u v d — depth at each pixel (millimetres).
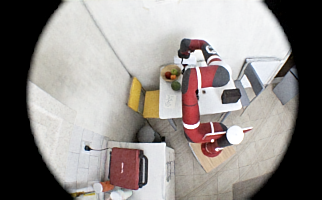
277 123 1214
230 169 1154
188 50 788
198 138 649
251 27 800
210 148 744
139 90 1332
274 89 1436
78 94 651
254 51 1051
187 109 561
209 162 832
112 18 810
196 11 772
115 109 1092
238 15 730
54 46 446
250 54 1103
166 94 1141
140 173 633
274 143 1091
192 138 657
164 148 735
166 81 1226
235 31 883
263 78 1339
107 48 1024
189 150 1457
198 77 470
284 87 1189
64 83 537
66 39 531
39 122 190
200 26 898
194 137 650
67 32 530
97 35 859
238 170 1108
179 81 1186
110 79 1061
